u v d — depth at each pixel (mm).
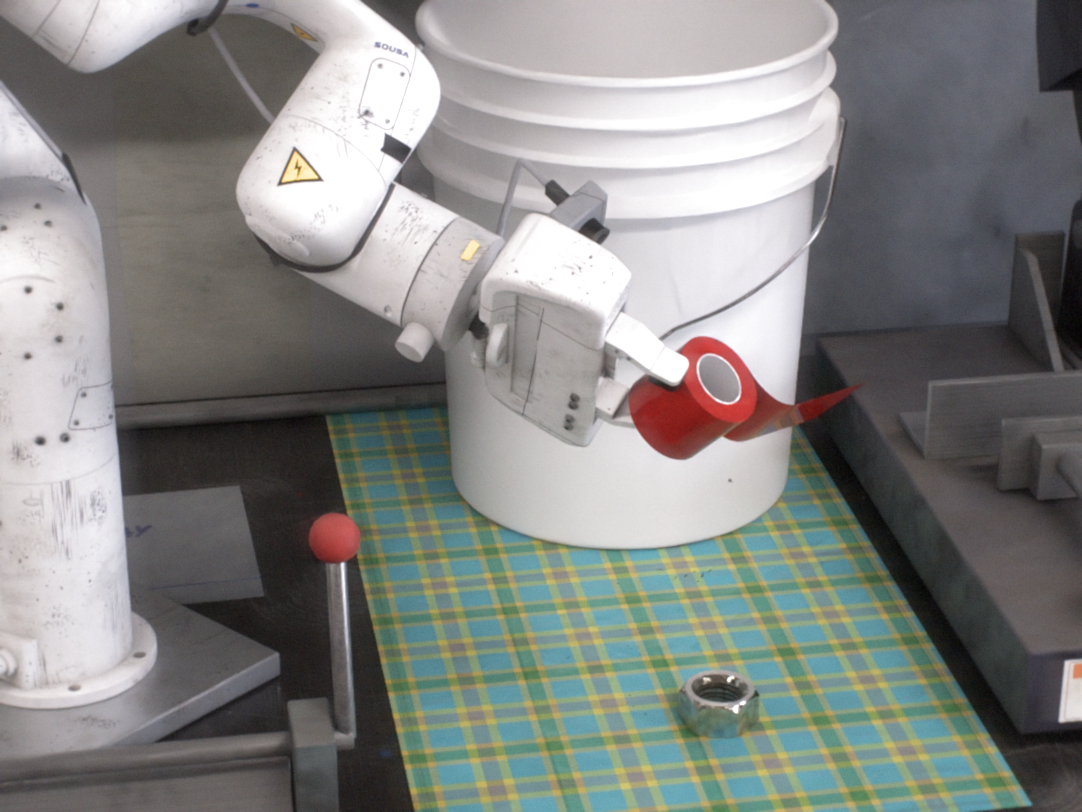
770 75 1727
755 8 1924
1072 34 1891
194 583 1820
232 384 2112
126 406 2092
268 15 1463
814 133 1794
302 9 1441
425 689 1689
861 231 2145
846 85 2087
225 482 1967
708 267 1767
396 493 1947
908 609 1785
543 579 1825
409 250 1478
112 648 1656
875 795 1576
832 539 1880
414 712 1663
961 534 1731
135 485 1962
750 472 1874
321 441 2032
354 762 1612
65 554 1606
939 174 2135
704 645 1741
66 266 1531
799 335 1893
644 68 1984
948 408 1818
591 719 1655
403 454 2008
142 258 2053
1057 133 2138
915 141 2119
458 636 1752
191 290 2071
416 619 1773
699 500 1854
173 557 1855
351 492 1949
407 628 1761
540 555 1857
